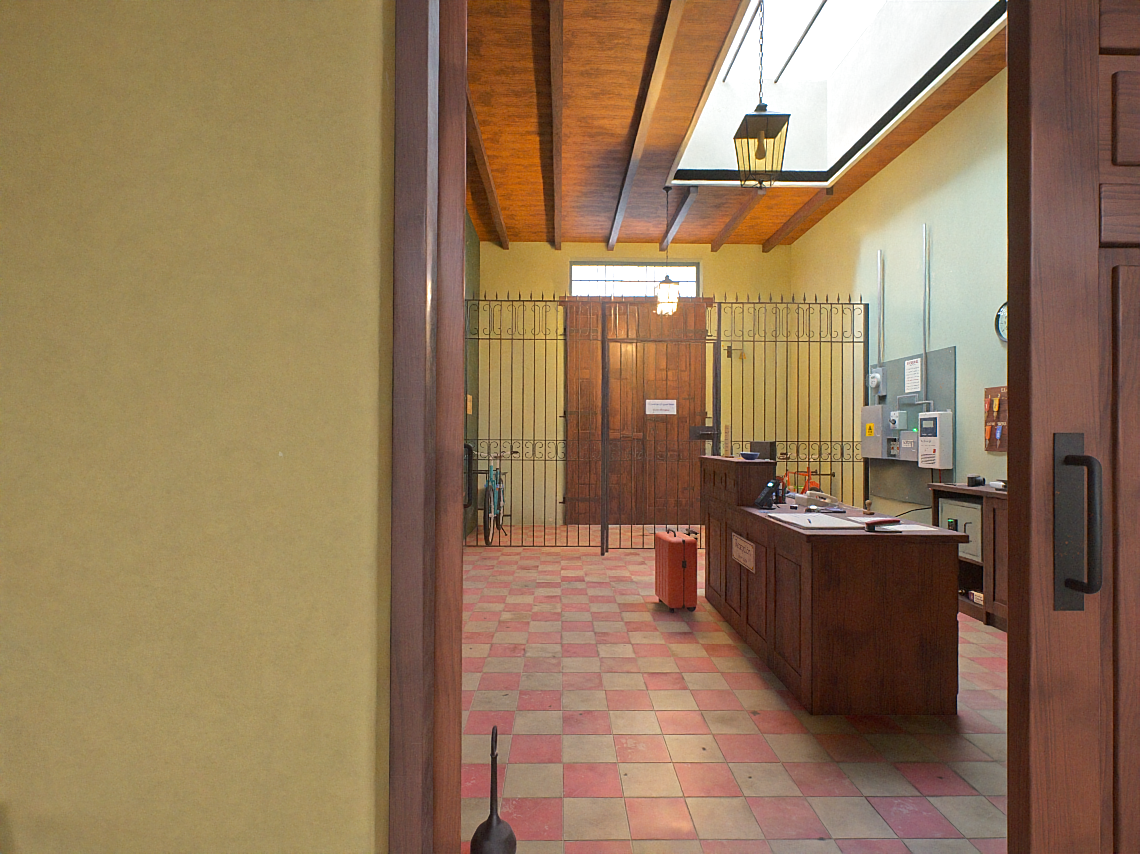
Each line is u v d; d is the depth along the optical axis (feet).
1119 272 2.786
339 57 2.292
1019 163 2.833
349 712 2.272
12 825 2.248
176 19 2.283
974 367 14.155
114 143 2.275
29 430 2.266
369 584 2.283
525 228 23.666
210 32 2.285
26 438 2.265
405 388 2.482
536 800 6.147
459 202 2.922
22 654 2.254
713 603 13.162
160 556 2.266
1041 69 2.771
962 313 14.588
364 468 2.280
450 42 2.918
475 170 18.515
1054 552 2.745
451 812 2.893
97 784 2.254
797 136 19.230
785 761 6.915
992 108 13.614
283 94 2.287
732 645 10.754
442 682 2.888
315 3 2.292
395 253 2.486
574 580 15.532
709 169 19.174
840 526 8.429
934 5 13.735
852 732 7.603
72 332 2.275
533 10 11.539
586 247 25.342
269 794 2.269
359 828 2.269
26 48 2.273
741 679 9.247
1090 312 2.765
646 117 14.735
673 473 25.134
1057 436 2.748
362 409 2.282
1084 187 2.770
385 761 2.427
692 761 6.904
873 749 7.192
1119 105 2.792
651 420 25.103
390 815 2.467
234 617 2.268
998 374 13.379
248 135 2.284
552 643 10.805
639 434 24.937
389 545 2.466
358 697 2.273
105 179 2.274
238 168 2.282
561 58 12.452
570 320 25.094
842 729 7.679
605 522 18.749
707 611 12.862
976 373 14.086
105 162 2.274
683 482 25.138
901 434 16.472
